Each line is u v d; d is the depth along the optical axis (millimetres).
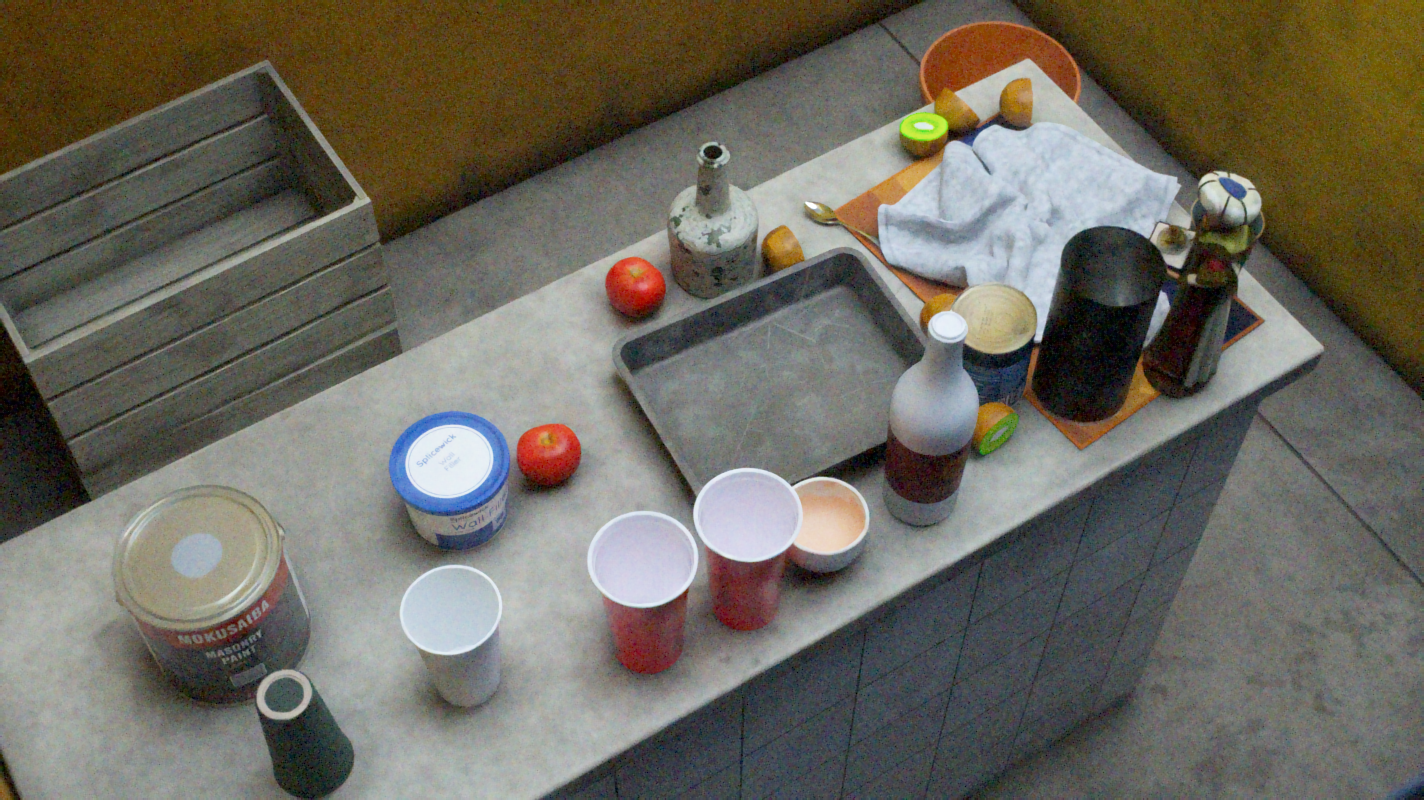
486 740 1669
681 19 3136
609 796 1810
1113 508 2011
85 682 1702
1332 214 2930
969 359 1806
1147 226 2012
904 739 2198
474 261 3105
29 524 2804
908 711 2130
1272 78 2909
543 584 1763
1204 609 2721
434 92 2934
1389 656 2675
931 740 2261
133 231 2699
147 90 2608
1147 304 1714
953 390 1637
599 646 1724
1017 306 1815
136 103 2614
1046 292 1951
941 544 1789
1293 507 2823
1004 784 2561
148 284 2716
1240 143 3055
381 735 1672
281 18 2649
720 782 1955
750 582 1643
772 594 1684
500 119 3067
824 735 2029
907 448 1693
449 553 1783
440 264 3102
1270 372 1909
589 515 1808
